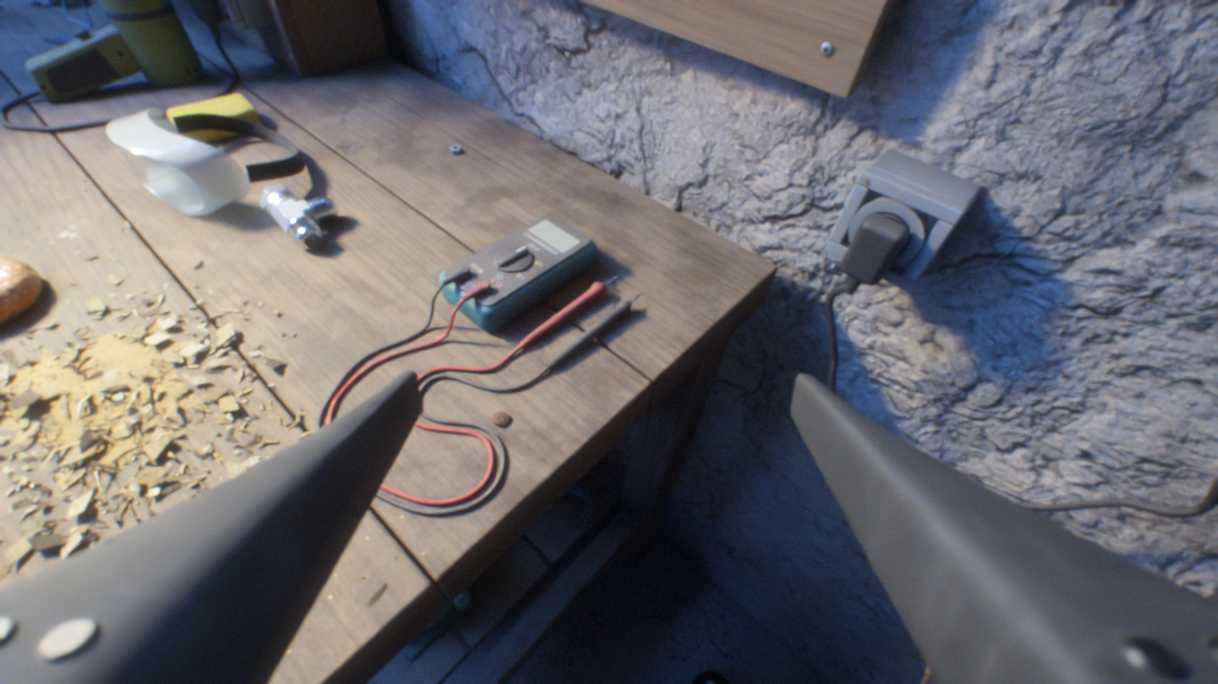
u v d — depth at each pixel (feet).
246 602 0.219
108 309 1.527
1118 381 1.436
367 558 1.115
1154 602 0.192
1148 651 0.172
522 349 1.525
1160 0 1.021
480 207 1.967
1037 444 1.677
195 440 1.271
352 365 1.438
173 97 2.381
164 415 1.309
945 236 1.345
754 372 2.335
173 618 0.190
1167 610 0.189
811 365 2.134
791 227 1.846
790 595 3.246
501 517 1.195
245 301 1.572
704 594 3.855
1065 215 1.292
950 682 0.226
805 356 2.131
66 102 2.294
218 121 2.096
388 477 1.241
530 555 3.025
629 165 2.204
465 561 1.150
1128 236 1.246
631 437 3.509
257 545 0.231
